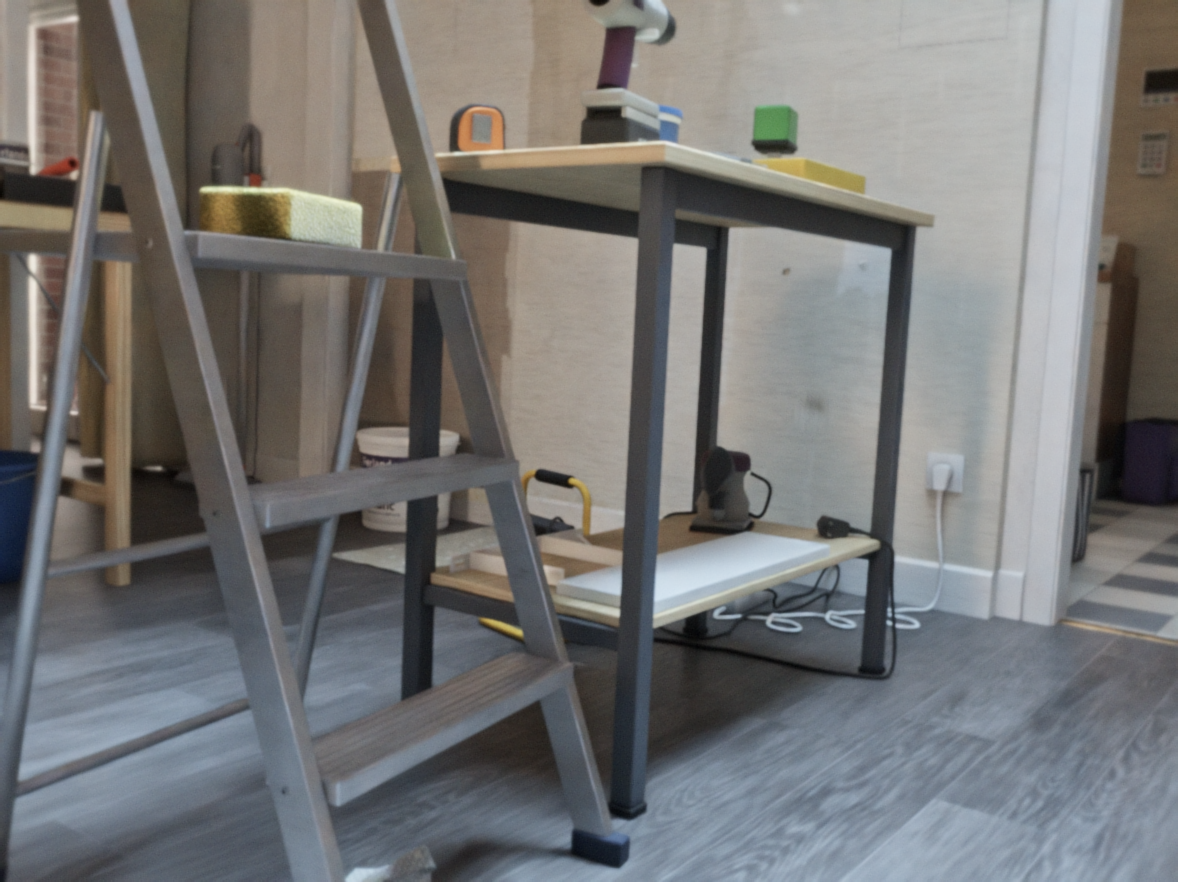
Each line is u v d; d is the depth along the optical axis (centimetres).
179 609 226.7
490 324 326.1
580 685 191.8
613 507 305.2
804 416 272.1
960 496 251.3
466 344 133.8
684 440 291.2
